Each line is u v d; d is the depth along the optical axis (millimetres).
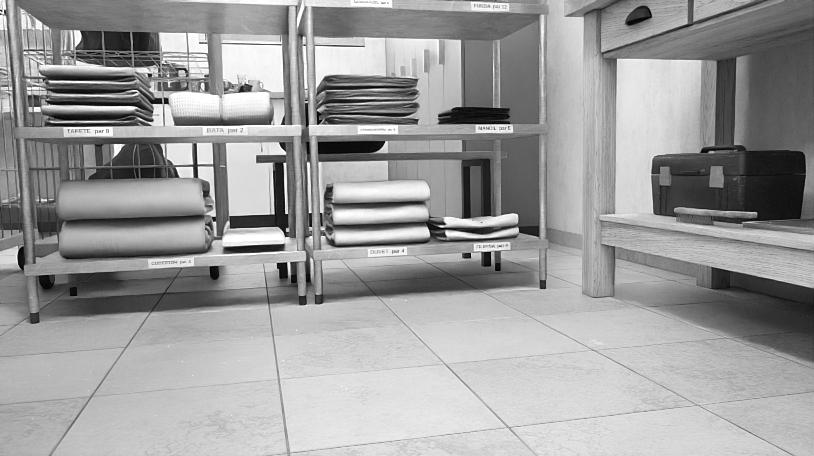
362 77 1926
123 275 2508
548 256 2783
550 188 3278
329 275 2408
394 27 2109
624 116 2605
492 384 1174
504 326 1594
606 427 973
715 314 1672
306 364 1317
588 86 1884
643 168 2494
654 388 1136
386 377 1226
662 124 2368
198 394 1154
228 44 4652
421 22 2044
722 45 1677
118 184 1817
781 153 1527
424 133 1918
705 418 999
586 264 1939
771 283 1883
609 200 1891
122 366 1330
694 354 1330
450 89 3353
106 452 922
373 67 4901
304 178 2235
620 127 2637
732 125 1962
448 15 1957
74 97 1734
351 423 1008
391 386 1175
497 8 1932
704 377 1188
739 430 952
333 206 1958
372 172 4970
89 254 1788
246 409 1077
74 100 1752
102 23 1967
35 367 1336
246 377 1243
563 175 3135
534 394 1119
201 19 1942
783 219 1545
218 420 1032
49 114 1730
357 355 1373
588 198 1911
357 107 1922
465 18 2001
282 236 1905
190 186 1836
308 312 1794
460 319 1676
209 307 1887
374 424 1003
